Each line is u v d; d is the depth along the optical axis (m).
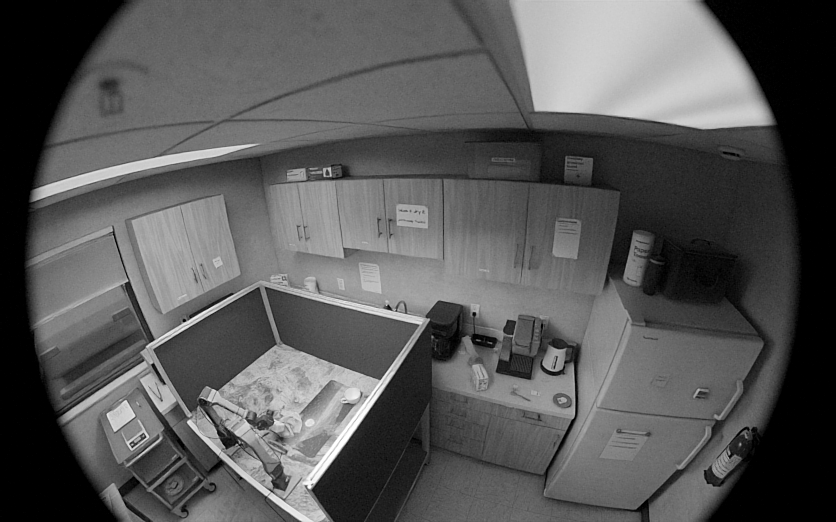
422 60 0.328
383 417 1.055
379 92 0.506
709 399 0.833
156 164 1.037
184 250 1.767
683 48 0.163
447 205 1.603
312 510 1.005
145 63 0.158
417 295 2.331
